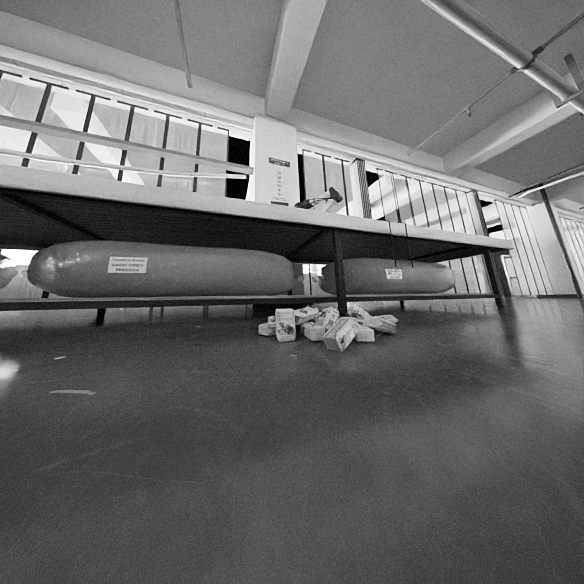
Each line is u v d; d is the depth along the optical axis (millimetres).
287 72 2075
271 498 94
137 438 137
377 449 123
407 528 81
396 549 74
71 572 69
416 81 2559
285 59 1962
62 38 2004
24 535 81
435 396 187
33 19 1938
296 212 1001
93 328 714
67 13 1902
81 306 691
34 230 1227
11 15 1893
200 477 106
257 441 132
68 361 318
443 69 2429
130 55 2211
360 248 1823
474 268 3843
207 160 2268
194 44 2149
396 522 83
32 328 745
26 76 2014
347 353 336
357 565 70
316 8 1621
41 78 2035
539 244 4988
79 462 117
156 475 107
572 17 1992
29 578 68
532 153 3903
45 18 1933
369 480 102
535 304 1854
